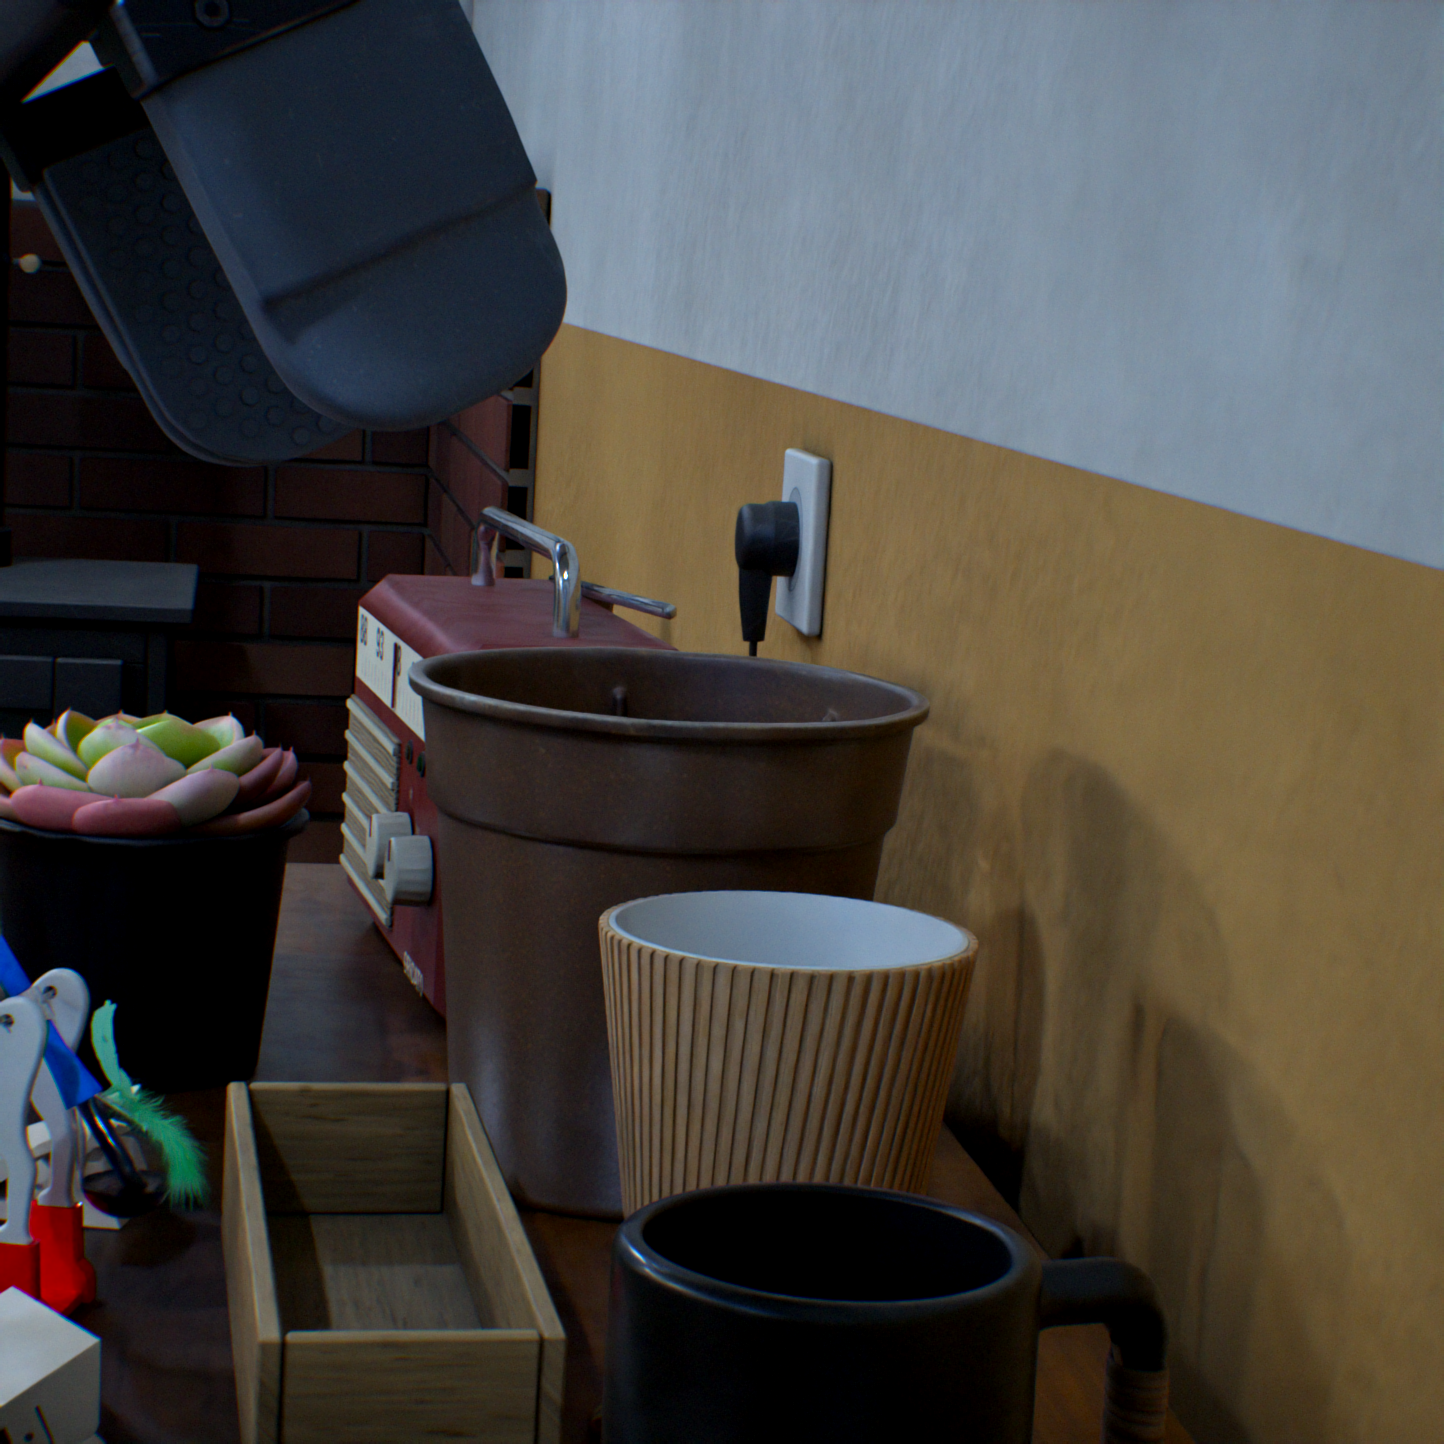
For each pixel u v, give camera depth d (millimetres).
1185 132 949
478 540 1326
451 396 393
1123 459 1001
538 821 937
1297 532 835
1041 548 1095
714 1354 577
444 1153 937
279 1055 1133
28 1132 959
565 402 2680
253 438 461
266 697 4008
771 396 1656
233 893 1072
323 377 387
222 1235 921
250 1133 874
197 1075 1080
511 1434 728
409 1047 1155
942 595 1244
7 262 3507
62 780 1052
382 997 1228
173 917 1061
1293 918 827
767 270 1686
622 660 1068
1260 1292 843
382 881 1250
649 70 2206
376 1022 1189
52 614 3266
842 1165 837
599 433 2424
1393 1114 753
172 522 3957
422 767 1179
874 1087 834
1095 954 1010
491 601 1272
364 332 389
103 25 379
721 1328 576
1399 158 774
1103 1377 852
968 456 1209
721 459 1817
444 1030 1183
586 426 2515
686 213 1999
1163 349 962
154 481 3940
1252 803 862
